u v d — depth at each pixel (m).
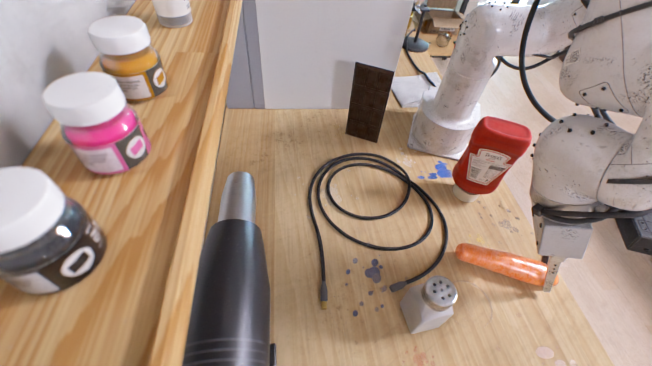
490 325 0.464
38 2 0.221
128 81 0.232
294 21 0.599
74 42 0.258
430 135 0.663
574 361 0.442
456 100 0.607
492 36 0.513
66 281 0.148
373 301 0.473
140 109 0.245
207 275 0.278
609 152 0.316
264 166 0.628
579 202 0.362
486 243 0.554
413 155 0.683
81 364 0.136
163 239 0.177
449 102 0.617
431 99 0.690
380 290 0.485
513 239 0.564
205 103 0.256
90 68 0.274
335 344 0.431
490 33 0.511
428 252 0.534
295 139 0.685
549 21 0.509
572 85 0.329
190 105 0.253
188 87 0.268
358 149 0.681
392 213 0.572
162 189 0.198
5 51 0.194
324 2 0.579
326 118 0.740
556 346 0.453
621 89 0.293
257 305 0.275
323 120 0.734
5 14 0.194
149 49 0.240
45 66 0.226
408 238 0.548
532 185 0.406
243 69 0.662
